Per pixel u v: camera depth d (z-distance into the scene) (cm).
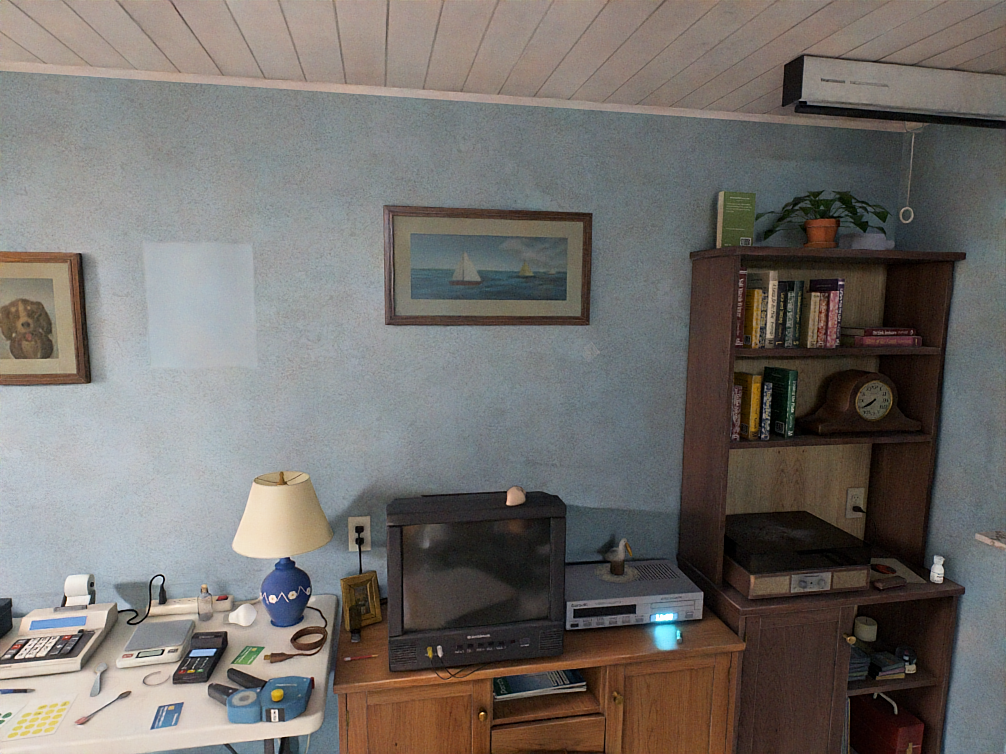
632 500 221.9
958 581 205.0
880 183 224.3
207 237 184.6
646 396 217.7
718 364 197.4
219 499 195.0
